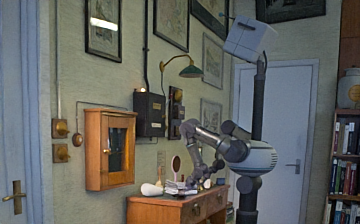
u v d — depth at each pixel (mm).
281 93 3388
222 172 3720
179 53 2508
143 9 2027
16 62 1401
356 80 2793
